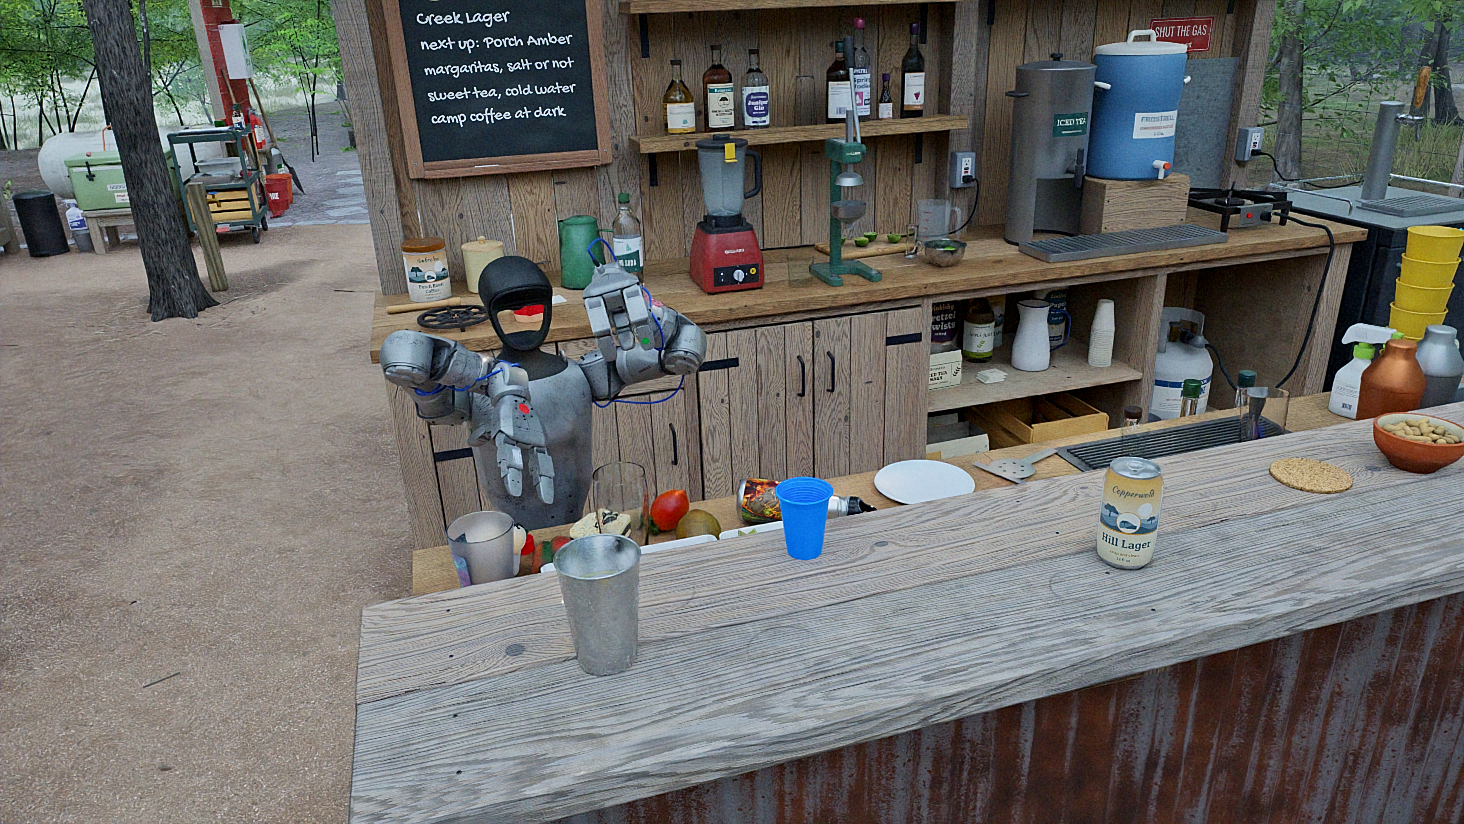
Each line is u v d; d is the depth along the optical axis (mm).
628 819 1255
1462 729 1754
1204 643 1050
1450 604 1610
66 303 6512
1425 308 1820
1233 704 1537
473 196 3051
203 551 3411
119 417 4597
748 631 1066
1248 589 1108
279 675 2754
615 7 2978
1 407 4769
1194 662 1453
